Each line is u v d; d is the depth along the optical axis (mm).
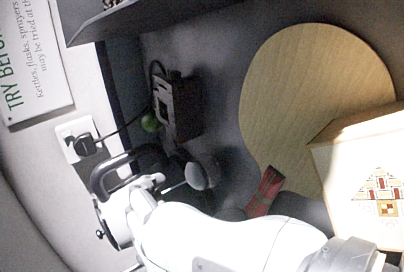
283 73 182
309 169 200
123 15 172
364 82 133
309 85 168
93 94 454
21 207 387
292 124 196
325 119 168
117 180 545
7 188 355
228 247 93
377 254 69
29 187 404
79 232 505
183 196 404
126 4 142
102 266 572
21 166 384
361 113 137
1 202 310
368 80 130
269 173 239
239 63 242
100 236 374
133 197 148
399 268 64
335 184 125
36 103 374
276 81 191
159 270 113
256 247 88
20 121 361
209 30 262
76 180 475
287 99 190
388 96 123
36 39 341
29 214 412
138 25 258
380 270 60
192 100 324
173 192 399
